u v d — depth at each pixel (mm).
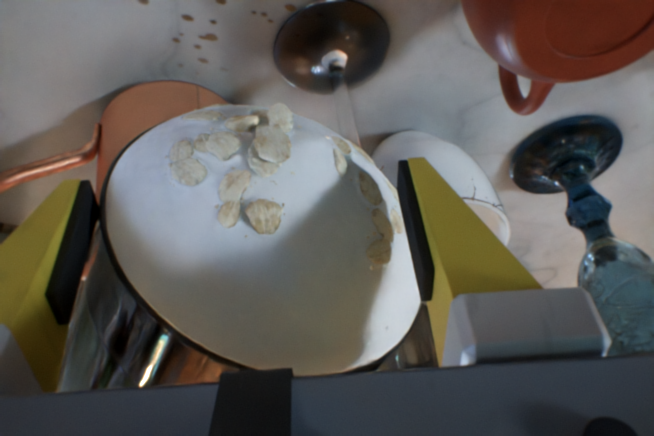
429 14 335
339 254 135
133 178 139
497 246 115
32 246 121
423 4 329
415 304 151
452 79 372
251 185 134
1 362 98
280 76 356
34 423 81
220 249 128
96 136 344
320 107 377
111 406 83
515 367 85
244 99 366
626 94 398
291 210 133
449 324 104
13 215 421
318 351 132
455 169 356
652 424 78
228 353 128
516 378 83
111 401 83
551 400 81
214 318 126
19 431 81
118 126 333
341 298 133
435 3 330
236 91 360
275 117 144
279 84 360
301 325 130
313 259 132
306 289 130
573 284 586
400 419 80
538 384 83
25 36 317
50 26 314
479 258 113
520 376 84
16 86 340
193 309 127
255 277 128
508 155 432
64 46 324
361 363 138
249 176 134
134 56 334
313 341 131
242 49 338
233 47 337
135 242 131
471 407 81
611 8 243
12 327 104
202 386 84
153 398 83
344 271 134
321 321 131
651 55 375
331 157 143
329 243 135
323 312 132
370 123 393
